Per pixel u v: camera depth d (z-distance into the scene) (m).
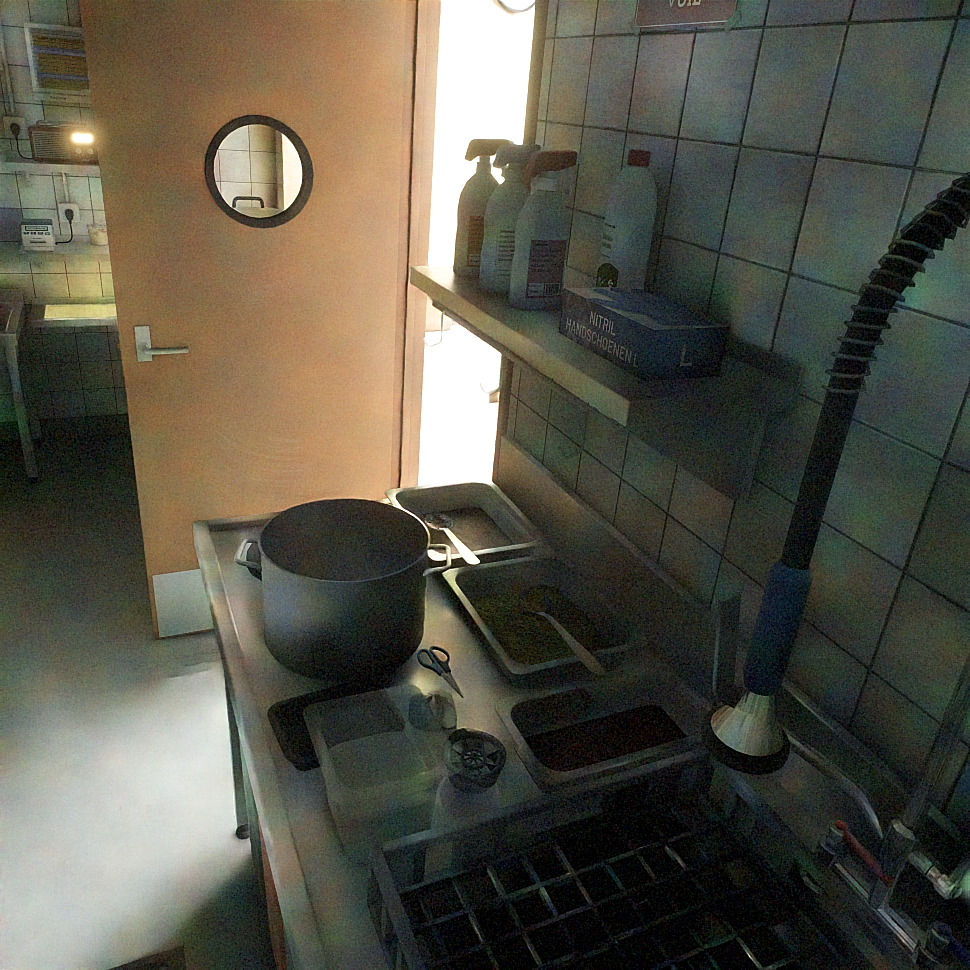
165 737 2.402
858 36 0.970
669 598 1.406
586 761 1.206
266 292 2.449
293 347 2.554
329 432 2.728
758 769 0.667
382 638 1.313
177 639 2.821
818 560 1.118
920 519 0.966
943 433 0.926
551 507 1.766
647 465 1.462
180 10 2.064
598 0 1.445
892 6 0.925
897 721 1.027
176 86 2.130
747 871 1.059
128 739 2.384
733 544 1.274
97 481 3.840
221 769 2.309
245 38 2.148
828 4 1.003
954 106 0.872
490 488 1.898
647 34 1.330
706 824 1.124
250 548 1.656
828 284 1.053
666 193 1.329
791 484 1.148
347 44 2.252
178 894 1.948
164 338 2.385
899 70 0.926
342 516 1.501
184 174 2.225
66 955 1.794
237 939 1.858
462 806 1.095
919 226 0.525
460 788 1.089
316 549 1.511
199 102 2.167
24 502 3.604
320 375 2.630
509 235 1.458
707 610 1.338
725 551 1.293
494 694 1.334
